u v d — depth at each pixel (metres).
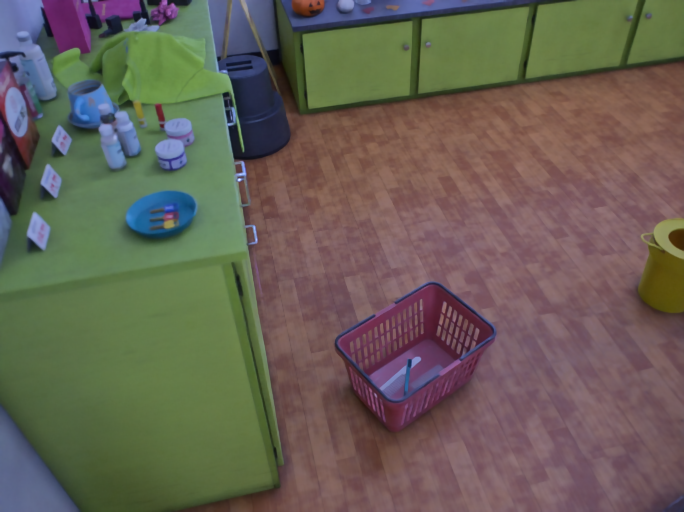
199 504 1.645
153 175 1.274
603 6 3.232
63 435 1.317
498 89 3.416
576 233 2.450
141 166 1.302
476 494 1.645
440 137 3.049
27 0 1.854
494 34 3.199
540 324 2.093
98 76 1.642
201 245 1.096
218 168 1.285
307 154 2.975
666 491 1.631
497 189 2.697
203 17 1.961
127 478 1.484
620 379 1.909
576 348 2.008
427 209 2.606
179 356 1.231
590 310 2.133
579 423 1.797
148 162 1.313
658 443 1.738
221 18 3.514
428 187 2.728
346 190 2.734
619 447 1.734
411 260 2.365
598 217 2.522
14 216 1.183
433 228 2.508
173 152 1.257
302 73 3.125
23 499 1.237
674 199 2.595
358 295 2.231
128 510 1.584
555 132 3.044
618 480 1.660
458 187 2.720
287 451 1.763
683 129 3.021
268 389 1.444
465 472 1.694
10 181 1.187
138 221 1.151
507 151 2.928
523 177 2.759
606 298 2.174
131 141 1.306
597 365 1.953
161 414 1.345
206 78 1.579
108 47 1.583
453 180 2.762
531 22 3.221
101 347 1.165
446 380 1.764
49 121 1.470
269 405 1.487
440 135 3.063
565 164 2.826
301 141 3.070
